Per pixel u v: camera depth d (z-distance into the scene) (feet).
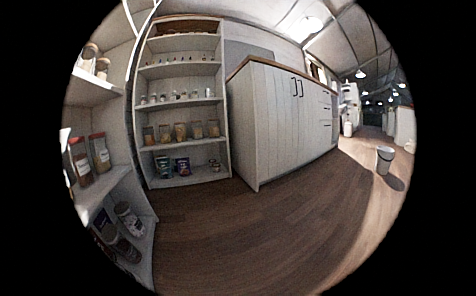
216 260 0.737
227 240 1.104
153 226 0.986
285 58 4.952
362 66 5.031
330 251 0.451
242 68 2.195
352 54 4.362
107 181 0.483
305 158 2.920
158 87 2.702
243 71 2.176
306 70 5.796
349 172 2.080
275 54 4.636
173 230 1.141
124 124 0.948
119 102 0.854
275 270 0.515
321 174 2.511
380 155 1.227
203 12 2.691
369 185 1.132
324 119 3.254
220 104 3.060
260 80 1.999
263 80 2.026
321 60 6.659
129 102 1.971
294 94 2.425
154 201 1.758
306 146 2.858
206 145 3.594
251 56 1.806
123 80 0.819
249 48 4.072
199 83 3.237
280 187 2.372
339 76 8.752
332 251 0.430
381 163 1.138
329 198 1.521
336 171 2.403
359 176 1.676
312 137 2.958
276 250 0.839
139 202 1.070
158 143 2.625
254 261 0.717
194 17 1.905
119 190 0.896
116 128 0.878
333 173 2.360
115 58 0.609
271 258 0.723
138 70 1.689
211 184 2.742
